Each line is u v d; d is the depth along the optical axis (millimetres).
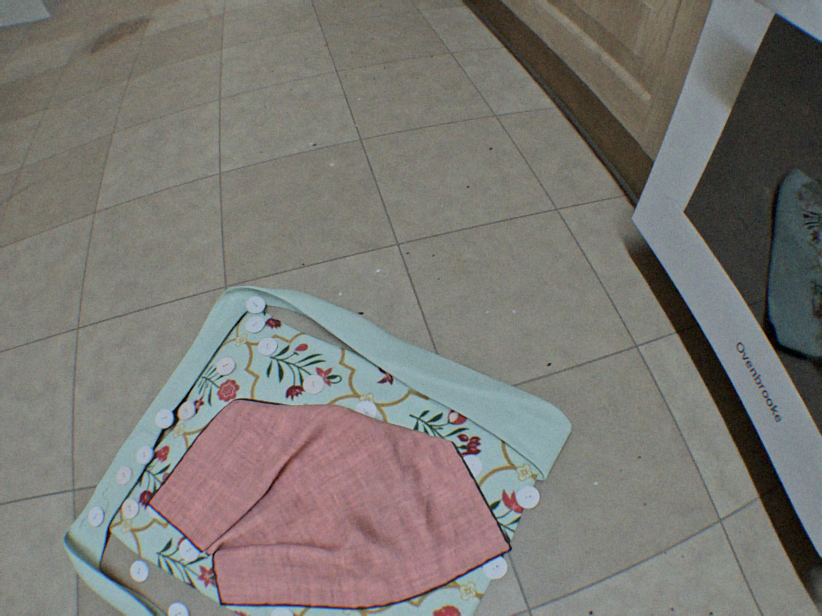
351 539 466
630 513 509
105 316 654
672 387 593
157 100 965
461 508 503
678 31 471
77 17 1340
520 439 533
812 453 385
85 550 468
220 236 734
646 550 484
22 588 440
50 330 640
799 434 401
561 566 481
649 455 546
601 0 585
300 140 856
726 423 562
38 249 732
